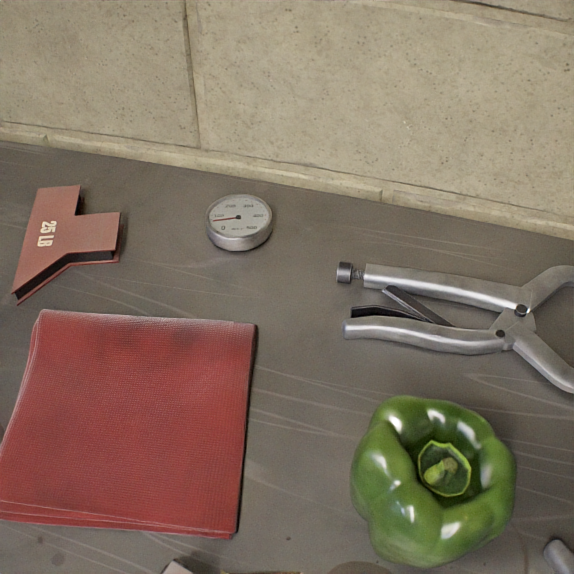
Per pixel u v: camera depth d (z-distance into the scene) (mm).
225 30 527
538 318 506
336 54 518
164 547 392
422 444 367
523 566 381
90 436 434
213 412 444
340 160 597
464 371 475
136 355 474
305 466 428
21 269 518
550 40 458
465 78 503
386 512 340
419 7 472
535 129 518
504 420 449
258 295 522
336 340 494
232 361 468
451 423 361
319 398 461
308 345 491
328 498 414
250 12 509
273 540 396
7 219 580
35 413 442
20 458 420
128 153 658
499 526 339
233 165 636
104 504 401
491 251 553
